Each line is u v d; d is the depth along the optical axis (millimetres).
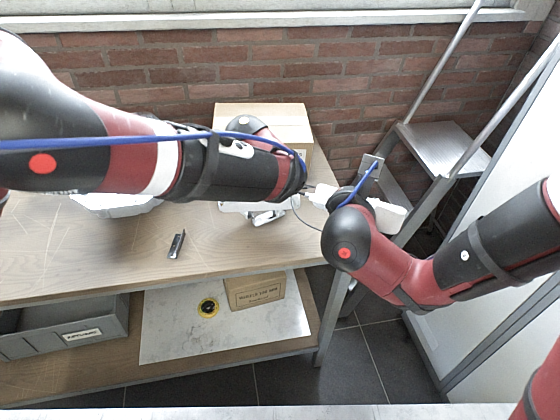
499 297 1002
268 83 1211
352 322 1581
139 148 346
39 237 852
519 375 962
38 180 295
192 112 1231
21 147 264
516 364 968
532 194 368
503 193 948
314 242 875
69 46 1011
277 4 1067
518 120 878
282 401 1339
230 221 914
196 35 1059
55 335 1148
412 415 734
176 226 894
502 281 407
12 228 868
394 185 1373
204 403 1323
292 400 1342
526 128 858
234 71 1159
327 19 1064
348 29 1136
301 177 597
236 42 1097
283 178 548
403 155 1580
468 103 1445
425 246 1916
